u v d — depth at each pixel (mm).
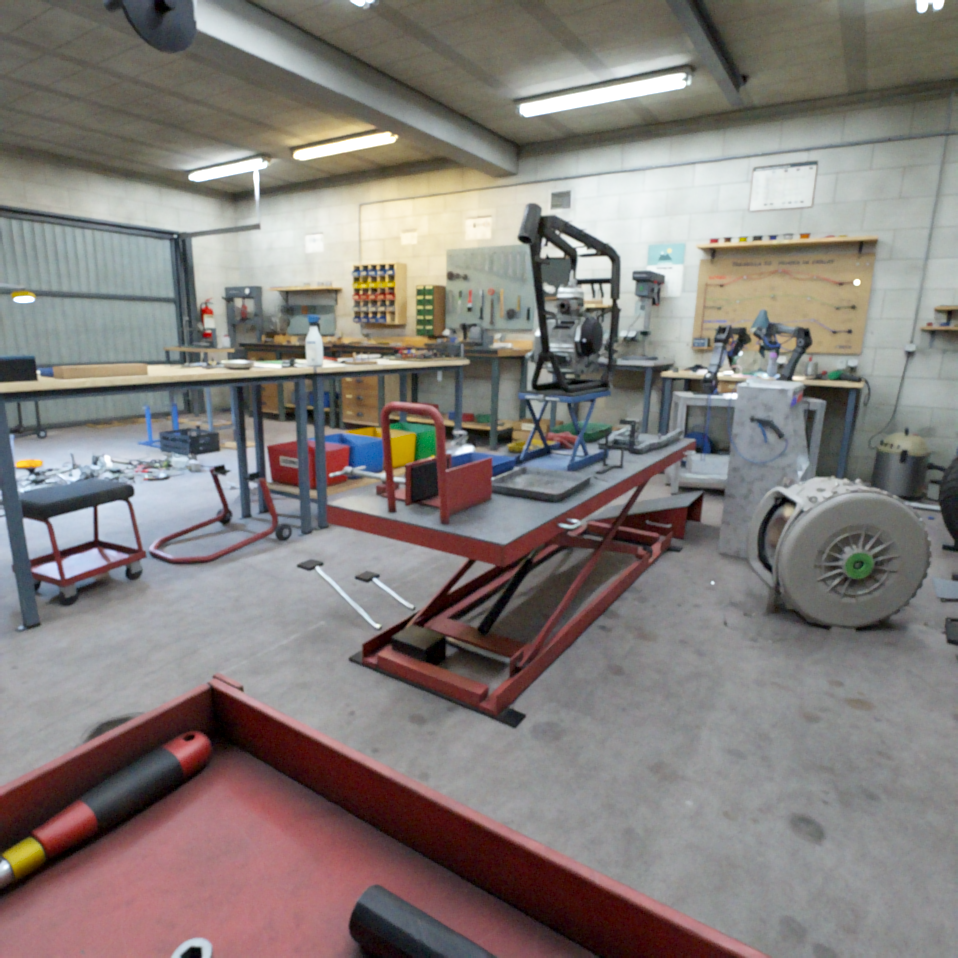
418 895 311
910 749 1589
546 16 3229
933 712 1750
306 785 383
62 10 3214
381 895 284
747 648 2104
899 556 2145
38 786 334
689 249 4900
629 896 268
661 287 5066
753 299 4695
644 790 1435
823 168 4312
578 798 1407
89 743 360
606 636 2173
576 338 2216
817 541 2152
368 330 6879
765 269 4612
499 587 2539
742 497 2927
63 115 4846
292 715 1692
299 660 1975
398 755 1540
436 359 3888
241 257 7802
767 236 4584
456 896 311
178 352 7393
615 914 272
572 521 1752
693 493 3485
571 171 5298
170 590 2479
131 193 6612
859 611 2201
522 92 4273
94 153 5919
